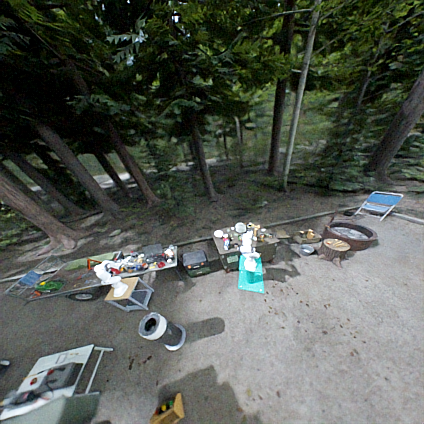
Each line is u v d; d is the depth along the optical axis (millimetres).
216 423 1300
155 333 1409
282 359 1614
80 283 2493
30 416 857
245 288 2457
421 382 1344
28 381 1478
